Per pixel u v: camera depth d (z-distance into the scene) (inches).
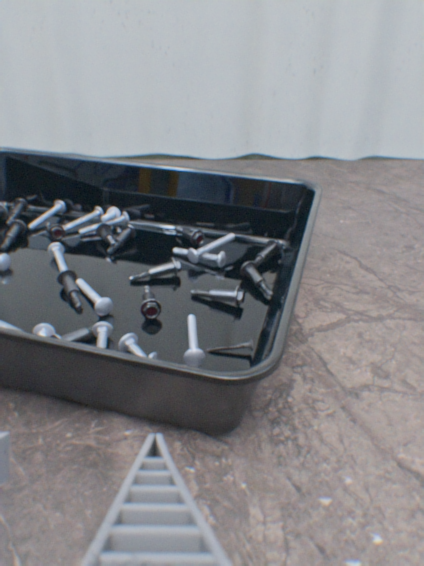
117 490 9.00
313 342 13.15
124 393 9.77
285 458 9.73
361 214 21.49
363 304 14.91
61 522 8.42
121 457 9.66
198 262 16.80
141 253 17.26
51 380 10.28
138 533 3.47
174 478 4.46
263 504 8.82
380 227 20.25
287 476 9.36
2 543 8.07
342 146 29.01
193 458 9.68
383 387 11.64
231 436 10.20
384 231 19.89
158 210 19.34
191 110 27.83
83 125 27.91
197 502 8.83
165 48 26.40
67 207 20.40
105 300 13.54
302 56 26.30
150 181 19.10
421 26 26.35
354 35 26.07
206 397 8.97
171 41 26.14
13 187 20.84
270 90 27.97
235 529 8.39
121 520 3.84
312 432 10.35
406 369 12.25
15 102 26.84
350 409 10.97
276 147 29.27
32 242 17.86
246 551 8.05
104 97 27.01
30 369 10.19
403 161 29.27
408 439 10.24
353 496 9.01
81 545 8.07
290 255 16.25
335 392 11.45
